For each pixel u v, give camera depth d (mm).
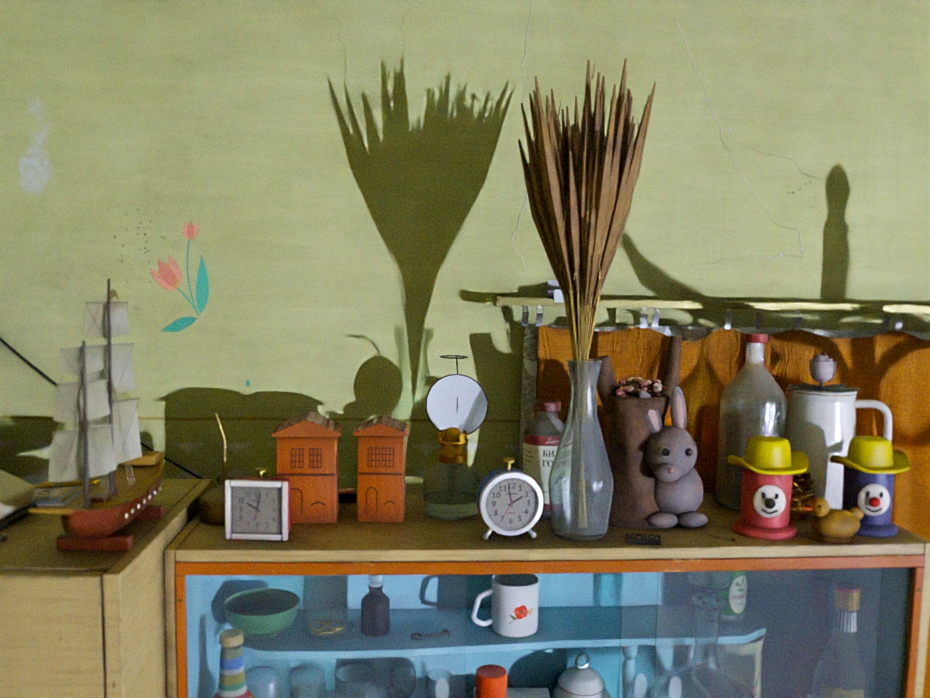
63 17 1305
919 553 1102
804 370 1380
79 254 1334
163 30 1318
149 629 971
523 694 1276
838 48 1402
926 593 1107
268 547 1047
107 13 1310
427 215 1371
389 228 1368
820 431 1253
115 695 878
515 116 1370
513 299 1327
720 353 1373
